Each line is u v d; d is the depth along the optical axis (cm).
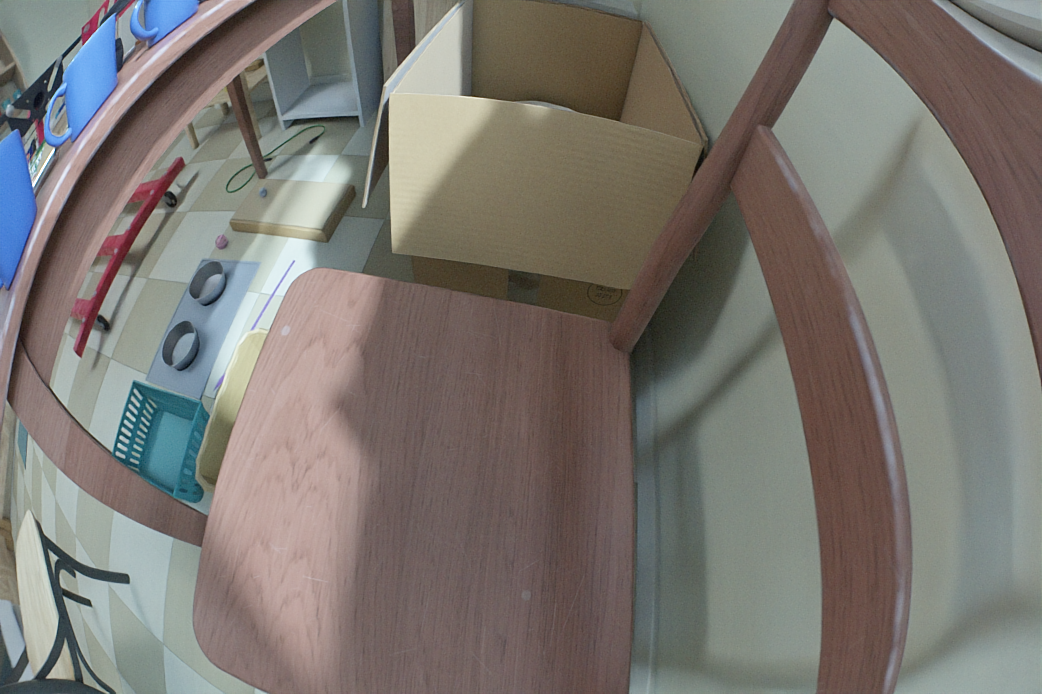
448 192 41.4
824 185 31.9
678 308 73.1
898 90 17.2
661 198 39.7
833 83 27.6
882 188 22.8
